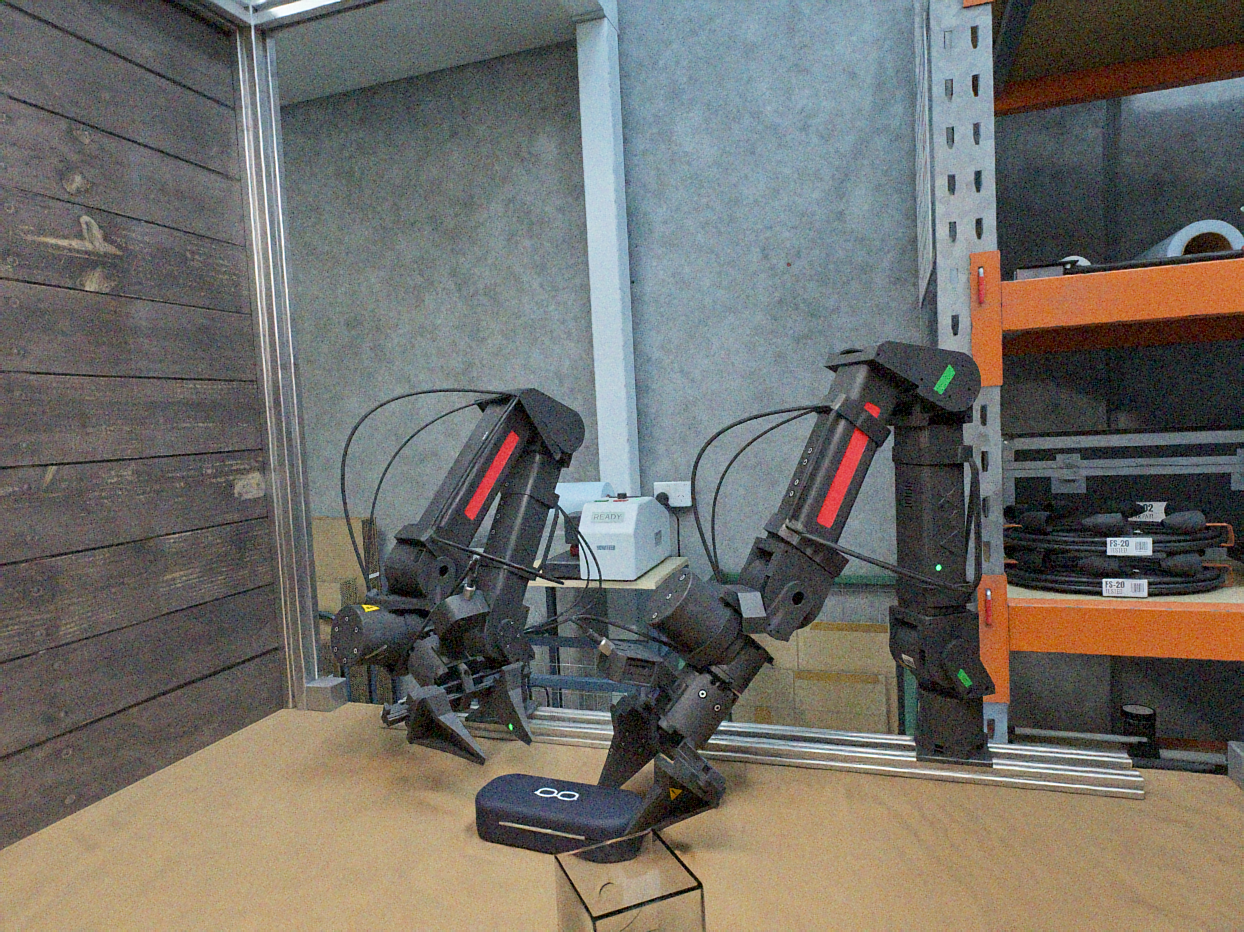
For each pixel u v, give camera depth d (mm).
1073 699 2104
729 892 610
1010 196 2063
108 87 859
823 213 2222
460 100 2569
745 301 2313
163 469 910
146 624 883
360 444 2801
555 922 585
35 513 772
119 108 870
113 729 842
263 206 1023
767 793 765
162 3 927
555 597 2446
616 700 2416
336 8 977
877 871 628
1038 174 2038
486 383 2616
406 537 850
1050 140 2024
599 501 2070
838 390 741
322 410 2845
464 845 699
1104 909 567
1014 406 2098
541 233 2510
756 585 713
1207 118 1911
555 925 581
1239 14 1638
